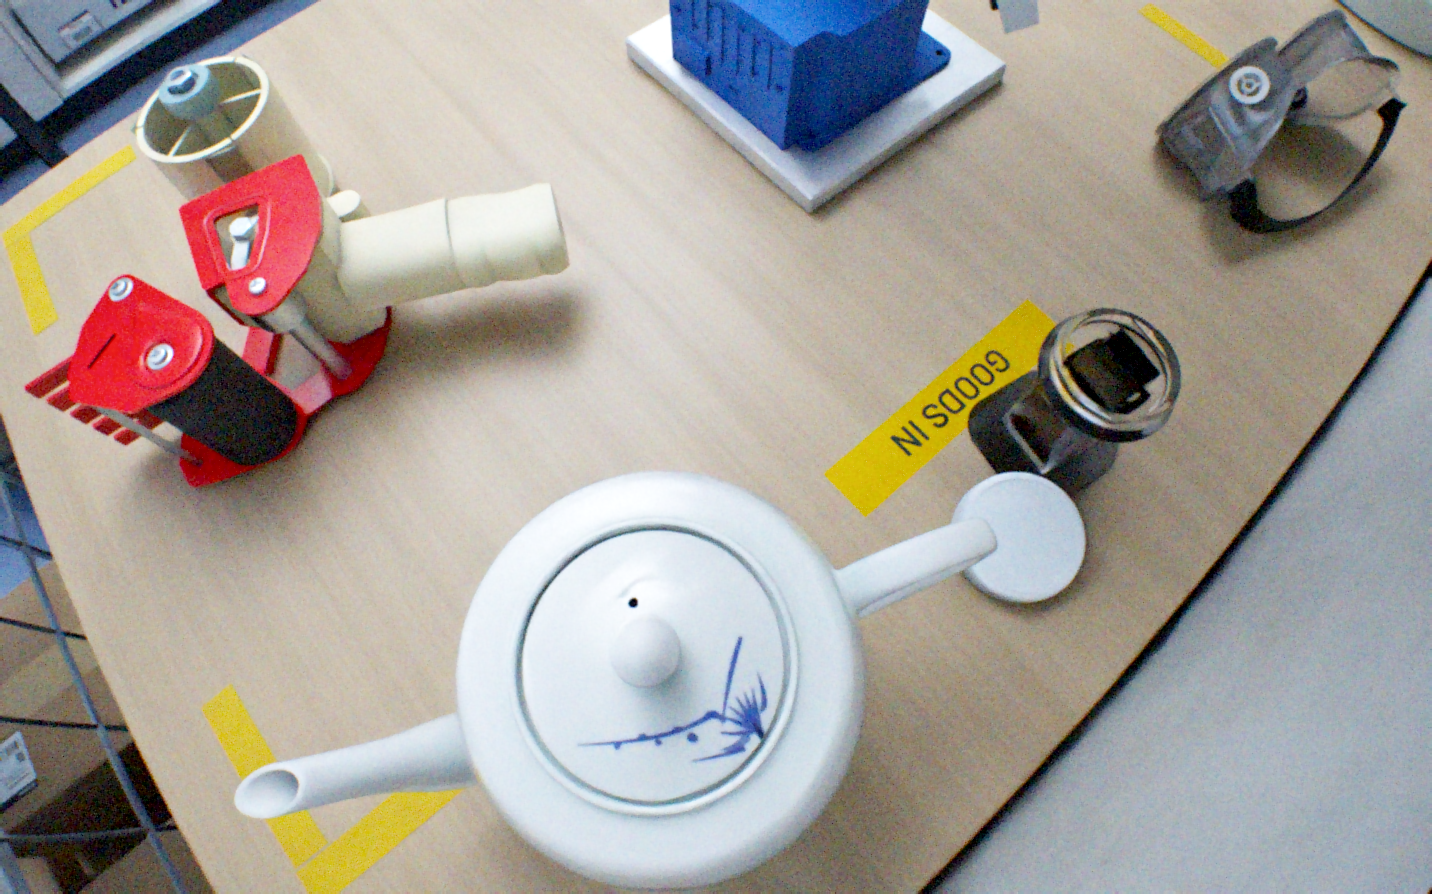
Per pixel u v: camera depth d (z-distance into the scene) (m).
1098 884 0.218
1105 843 0.237
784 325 0.403
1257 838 0.174
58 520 0.362
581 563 0.207
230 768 0.316
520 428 0.380
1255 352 0.394
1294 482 0.377
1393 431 0.310
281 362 0.397
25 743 0.599
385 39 0.497
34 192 0.453
